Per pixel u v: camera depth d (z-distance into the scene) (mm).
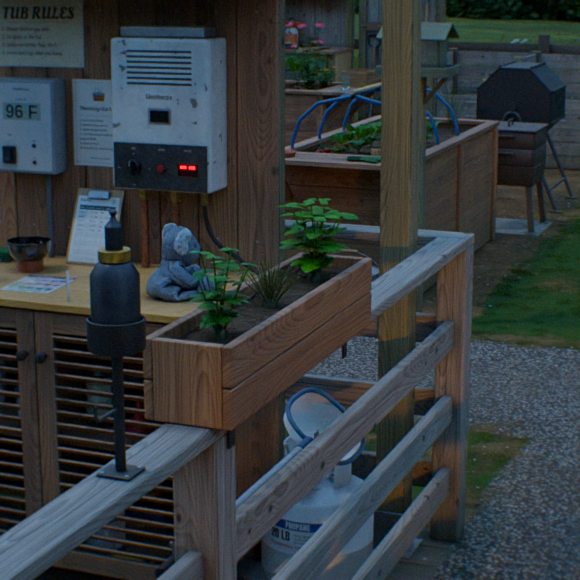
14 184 4327
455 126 8030
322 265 3001
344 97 7348
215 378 2451
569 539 4347
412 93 3945
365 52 12974
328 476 3880
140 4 4046
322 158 7159
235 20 3953
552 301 7342
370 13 12902
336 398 4403
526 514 4549
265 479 3031
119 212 4180
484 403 5681
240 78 3983
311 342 2807
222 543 2569
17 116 4181
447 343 4114
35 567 1940
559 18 38345
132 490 2206
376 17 12890
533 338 6629
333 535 3268
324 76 11132
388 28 3924
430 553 4253
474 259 8332
